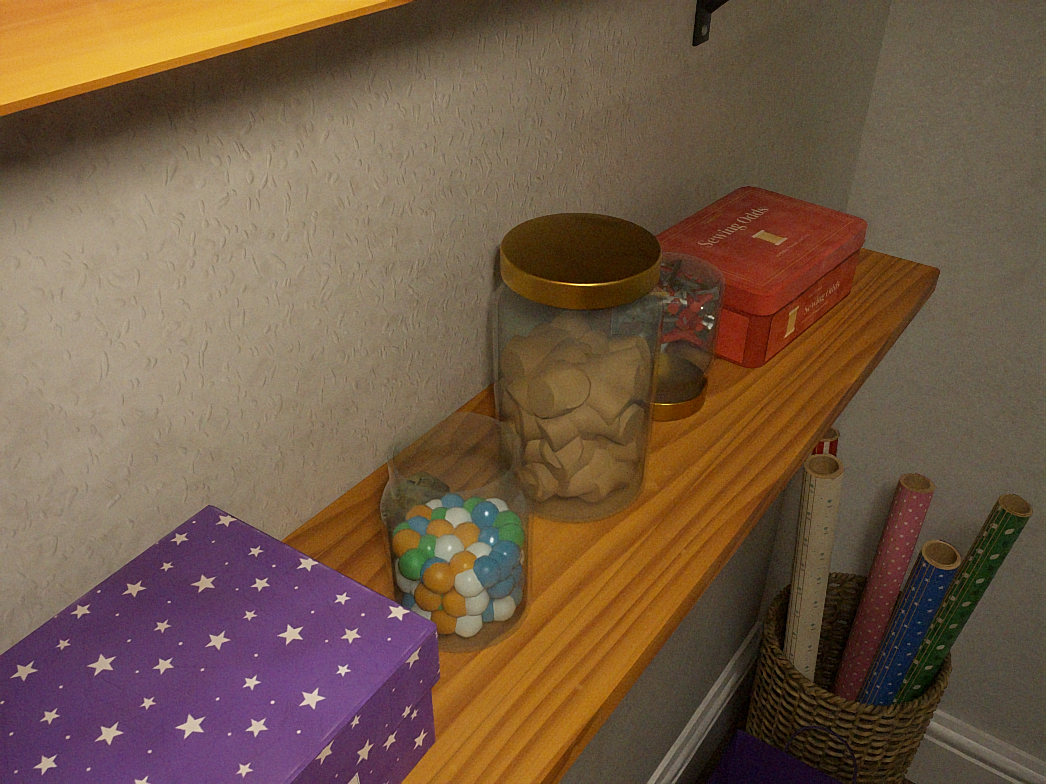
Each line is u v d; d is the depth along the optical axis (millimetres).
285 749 323
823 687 1576
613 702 444
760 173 925
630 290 449
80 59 131
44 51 127
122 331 388
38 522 387
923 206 1164
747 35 789
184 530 411
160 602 377
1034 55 1019
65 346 369
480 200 560
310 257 462
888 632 1165
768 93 871
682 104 734
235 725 331
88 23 130
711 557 505
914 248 1195
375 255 500
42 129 332
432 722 401
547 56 566
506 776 398
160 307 399
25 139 329
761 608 1657
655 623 467
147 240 383
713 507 537
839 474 1087
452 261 558
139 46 138
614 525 525
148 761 319
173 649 358
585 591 484
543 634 461
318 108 433
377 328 523
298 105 423
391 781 385
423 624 368
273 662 353
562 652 452
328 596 380
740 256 662
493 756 406
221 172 401
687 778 1542
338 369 508
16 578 387
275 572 391
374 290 509
